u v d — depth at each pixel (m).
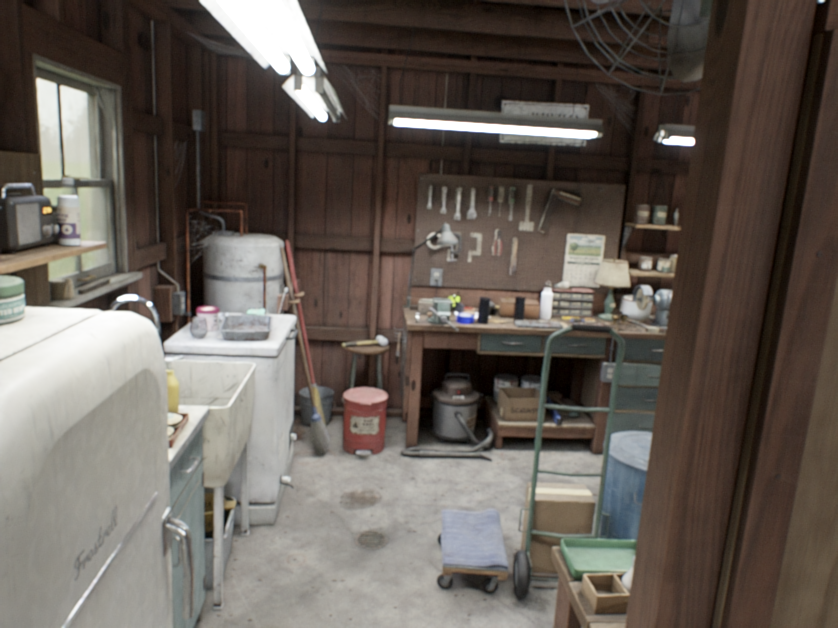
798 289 0.778
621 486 2.771
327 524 3.198
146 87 3.244
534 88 4.390
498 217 4.427
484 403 4.674
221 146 4.311
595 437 4.219
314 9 3.331
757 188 0.783
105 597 0.976
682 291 0.862
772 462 0.824
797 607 0.897
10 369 0.781
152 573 1.195
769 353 0.808
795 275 0.774
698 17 1.017
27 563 0.741
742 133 0.767
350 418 3.992
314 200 4.431
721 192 0.781
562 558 1.509
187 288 3.721
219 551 2.488
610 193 4.452
